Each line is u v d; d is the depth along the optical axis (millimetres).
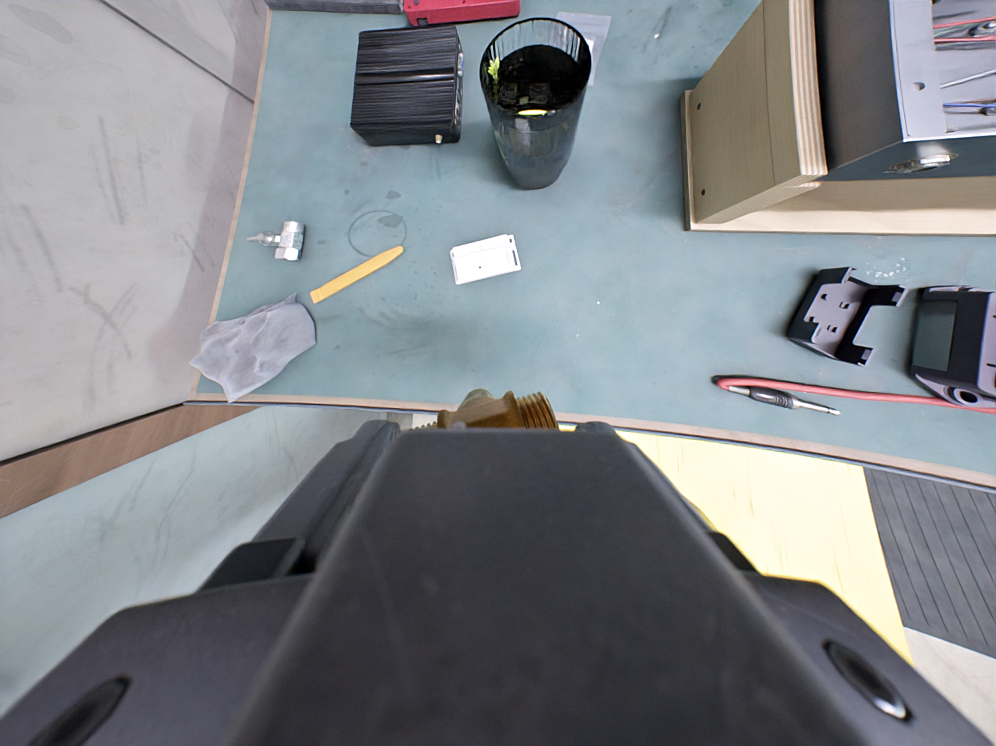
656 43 363
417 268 348
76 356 339
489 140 368
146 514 398
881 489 936
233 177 477
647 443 420
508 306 326
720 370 288
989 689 870
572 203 339
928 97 160
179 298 413
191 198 425
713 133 281
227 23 481
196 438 436
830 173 192
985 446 261
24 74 317
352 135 396
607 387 298
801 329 272
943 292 269
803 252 299
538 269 329
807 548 383
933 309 279
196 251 430
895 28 169
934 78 162
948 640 882
